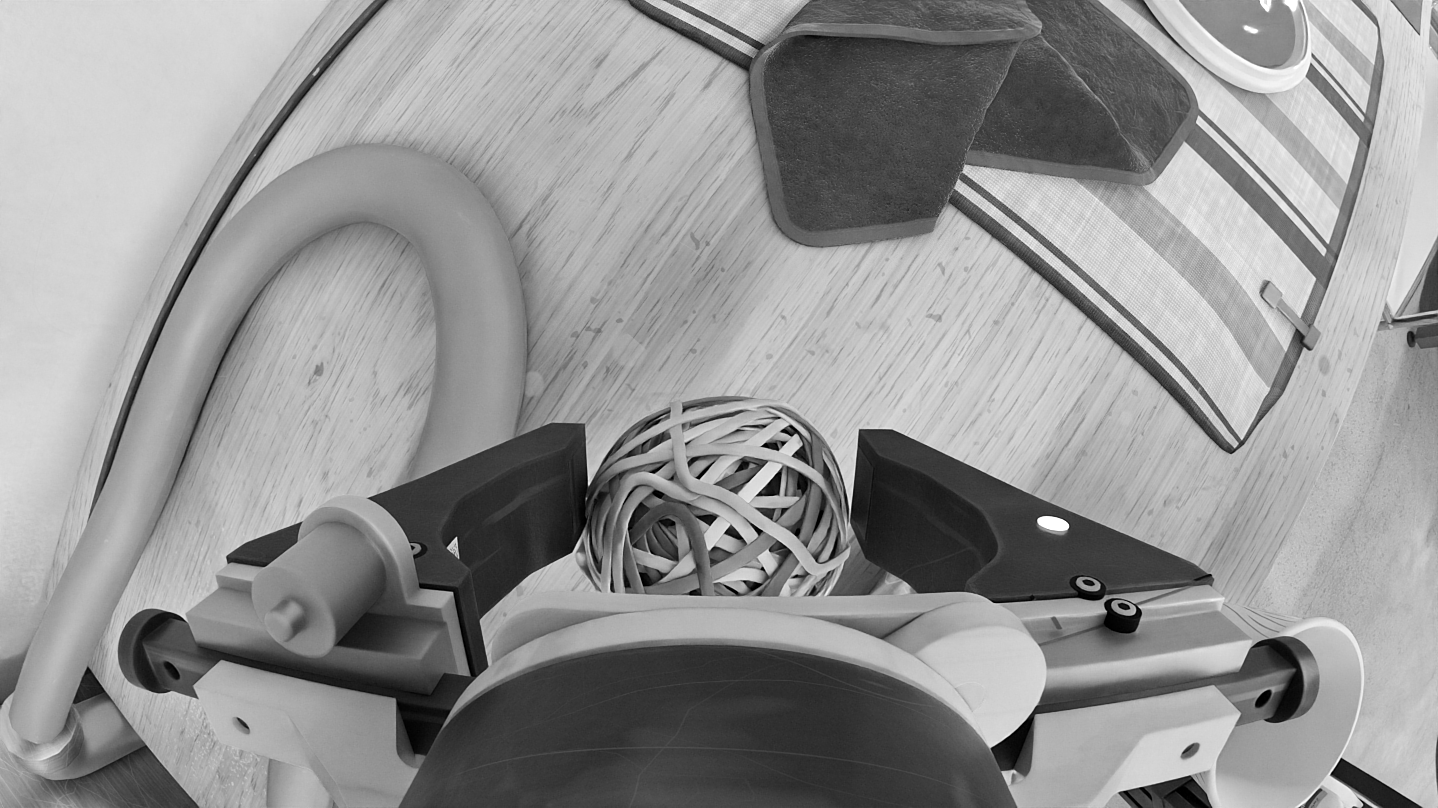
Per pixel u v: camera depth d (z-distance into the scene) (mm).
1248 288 231
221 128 273
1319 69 220
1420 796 932
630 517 127
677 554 126
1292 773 141
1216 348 233
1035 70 229
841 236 250
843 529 139
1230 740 174
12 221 182
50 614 221
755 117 252
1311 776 134
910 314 250
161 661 64
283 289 278
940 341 249
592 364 263
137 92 210
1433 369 955
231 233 239
